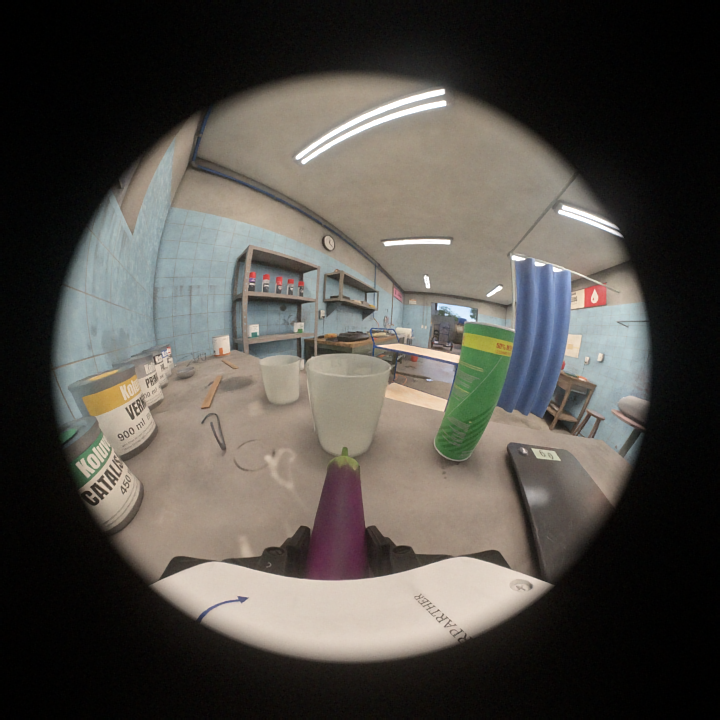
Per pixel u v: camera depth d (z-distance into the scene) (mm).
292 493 110
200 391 271
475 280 2704
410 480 131
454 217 988
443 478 125
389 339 2479
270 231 980
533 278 702
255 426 204
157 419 127
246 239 829
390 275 3958
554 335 739
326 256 1749
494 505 68
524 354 1008
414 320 5810
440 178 506
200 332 776
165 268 375
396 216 1300
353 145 325
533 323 852
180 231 337
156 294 385
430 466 147
